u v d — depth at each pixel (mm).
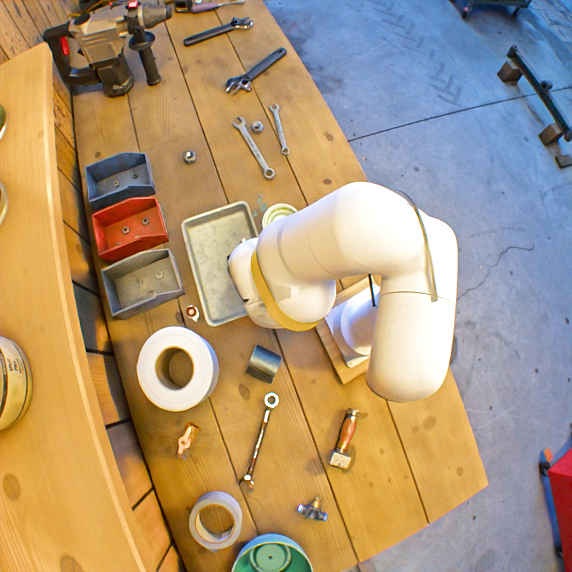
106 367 680
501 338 1585
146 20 729
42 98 332
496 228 1767
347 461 639
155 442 684
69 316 267
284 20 2226
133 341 746
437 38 2230
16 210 291
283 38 1018
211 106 931
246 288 469
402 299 296
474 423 1464
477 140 1945
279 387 721
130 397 710
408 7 2337
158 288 777
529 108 2064
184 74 969
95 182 842
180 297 776
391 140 1920
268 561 596
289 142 895
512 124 2004
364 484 658
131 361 733
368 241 272
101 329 727
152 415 700
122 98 945
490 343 1579
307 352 743
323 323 751
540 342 1573
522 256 1719
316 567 604
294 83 958
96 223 765
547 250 1732
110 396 645
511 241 1745
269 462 675
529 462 1385
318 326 749
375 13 2286
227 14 1057
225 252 803
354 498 650
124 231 809
